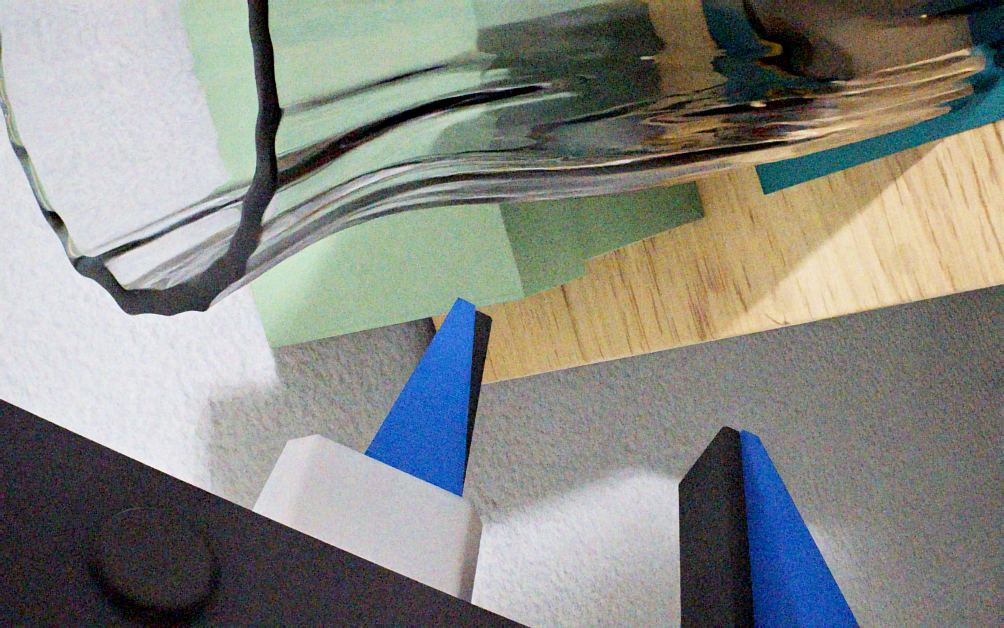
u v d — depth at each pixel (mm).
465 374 113
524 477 492
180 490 68
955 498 693
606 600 510
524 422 496
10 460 64
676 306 378
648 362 547
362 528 83
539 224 315
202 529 66
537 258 314
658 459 542
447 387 109
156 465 395
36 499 63
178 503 67
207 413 409
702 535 124
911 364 682
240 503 412
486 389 487
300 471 85
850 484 629
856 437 639
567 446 509
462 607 71
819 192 337
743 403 584
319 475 85
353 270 350
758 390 593
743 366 588
